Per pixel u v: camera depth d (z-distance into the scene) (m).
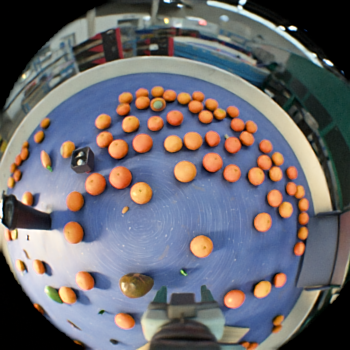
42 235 0.230
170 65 0.661
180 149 0.450
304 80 0.689
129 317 0.188
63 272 0.209
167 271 0.295
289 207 0.379
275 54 1.236
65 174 0.337
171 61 0.635
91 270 0.248
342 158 0.364
